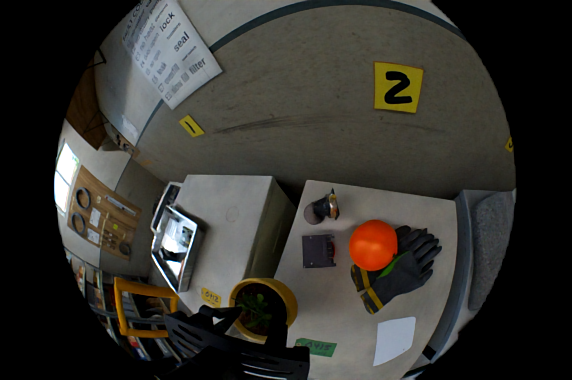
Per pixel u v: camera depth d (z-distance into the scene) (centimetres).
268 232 43.1
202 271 34.8
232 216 41.8
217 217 43.8
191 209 51.5
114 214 107.8
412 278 16.1
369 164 36.3
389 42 9.4
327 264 23.8
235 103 30.0
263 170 57.9
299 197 73.8
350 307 19.7
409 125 20.6
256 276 36.7
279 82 23.1
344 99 22.6
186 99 30.1
